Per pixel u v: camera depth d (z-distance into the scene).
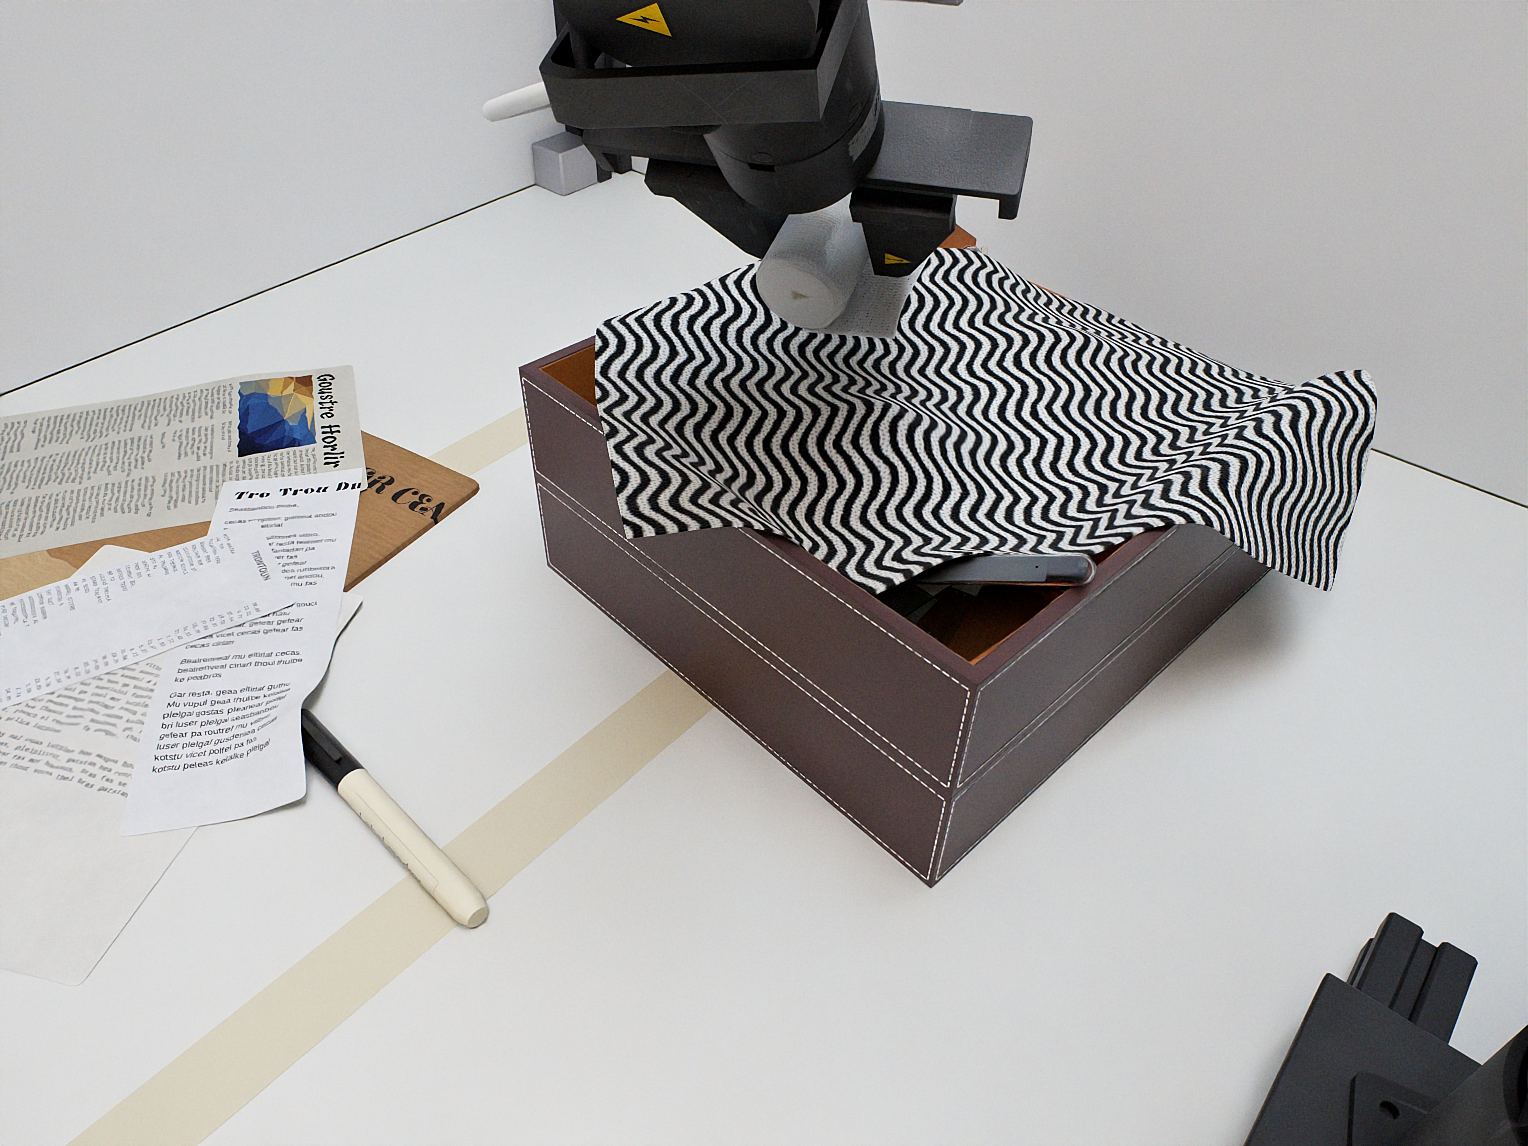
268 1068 0.377
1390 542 0.600
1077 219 0.715
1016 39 0.680
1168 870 0.443
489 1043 0.385
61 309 0.686
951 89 0.726
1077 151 0.691
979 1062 0.384
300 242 0.791
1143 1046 0.389
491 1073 0.378
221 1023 0.389
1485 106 0.544
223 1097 0.370
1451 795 0.474
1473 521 0.616
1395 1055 0.352
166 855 0.439
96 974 0.402
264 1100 0.370
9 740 0.475
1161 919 0.427
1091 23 0.646
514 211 0.894
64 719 0.484
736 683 0.476
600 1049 0.385
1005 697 0.380
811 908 0.427
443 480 0.618
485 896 0.428
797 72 0.246
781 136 0.307
